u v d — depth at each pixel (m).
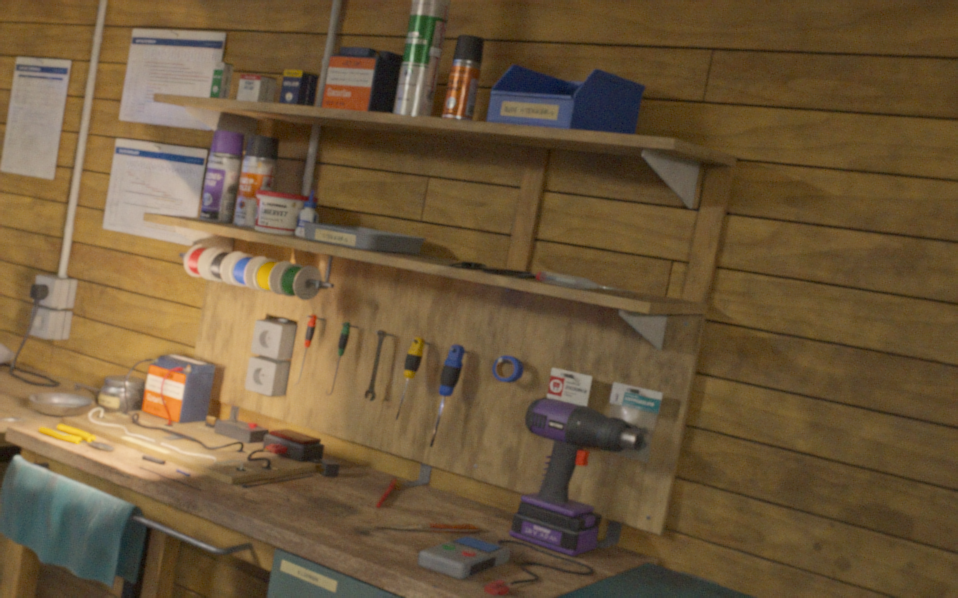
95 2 2.717
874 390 1.667
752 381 1.772
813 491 1.712
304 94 2.136
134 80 2.614
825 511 1.701
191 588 2.462
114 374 2.629
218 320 2.408
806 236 1.731
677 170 1.760
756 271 1.774
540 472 1.951
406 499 1.982
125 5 2.654
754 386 1.772
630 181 1.902
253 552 1.792
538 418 1.818
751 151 1.785
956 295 1.607
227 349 2.389
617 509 1.866
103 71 2.692
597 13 1.948
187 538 1.781
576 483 1.911
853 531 1.676
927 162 1.636
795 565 1.723
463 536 1.809
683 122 1.852
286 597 1.733
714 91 1.823
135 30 2.620
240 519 1.766
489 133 1.805
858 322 1.683
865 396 1.674
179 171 2.518
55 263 2.768
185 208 2.502
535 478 1.956
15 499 2.006
